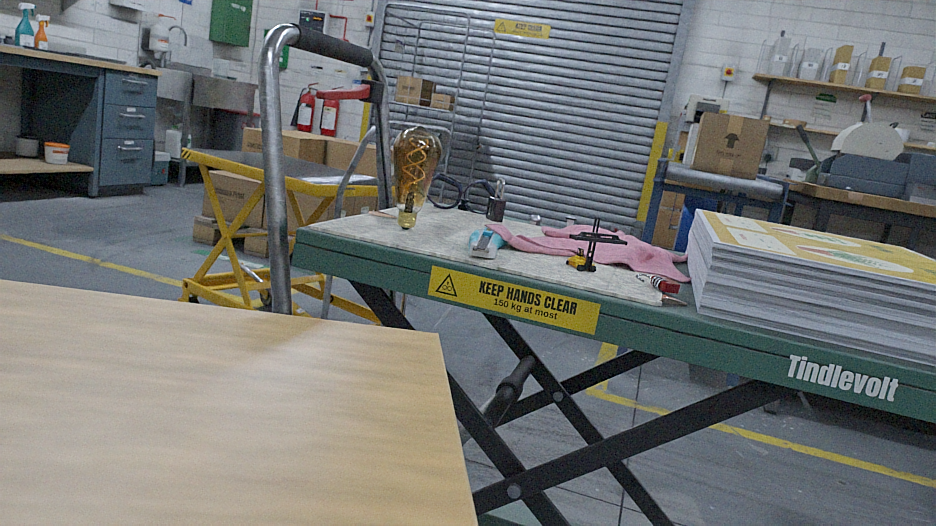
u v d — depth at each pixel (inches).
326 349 20.12
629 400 98.10
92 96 171.12
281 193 35.92
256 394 16.45
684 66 222.08
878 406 26.89
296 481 13.08
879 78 198.06
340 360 19.46
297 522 11.84
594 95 229.25
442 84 244.02
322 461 13.95
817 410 107.45
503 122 239.81
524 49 233.82
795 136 215.65
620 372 47.03
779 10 211.93
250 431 14.66
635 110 226.16
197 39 234.49
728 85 219.09
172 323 20.12
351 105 257.60
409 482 13.71
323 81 259.54
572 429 85.26
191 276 122.25
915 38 202.66
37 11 176.36
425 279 31.69
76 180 176.30
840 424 102.97
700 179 98.43
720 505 72.62
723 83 219.44
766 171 198.60
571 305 29.85
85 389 15.27
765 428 96.34
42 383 15.22
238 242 153.87
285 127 266.92
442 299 31.58
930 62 198.92
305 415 15.80
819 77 209.90
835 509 76.04
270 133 35.29
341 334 21.62
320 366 18.79
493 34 229.87
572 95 231.46
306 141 154.75
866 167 98.70
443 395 18.24
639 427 32.01
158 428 14.15
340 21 254.13
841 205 95.85
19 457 12.35
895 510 78.22
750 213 222.62
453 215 45.03
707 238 31.88
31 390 14.83
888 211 94.27
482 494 34.84
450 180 46.45
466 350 107.74
